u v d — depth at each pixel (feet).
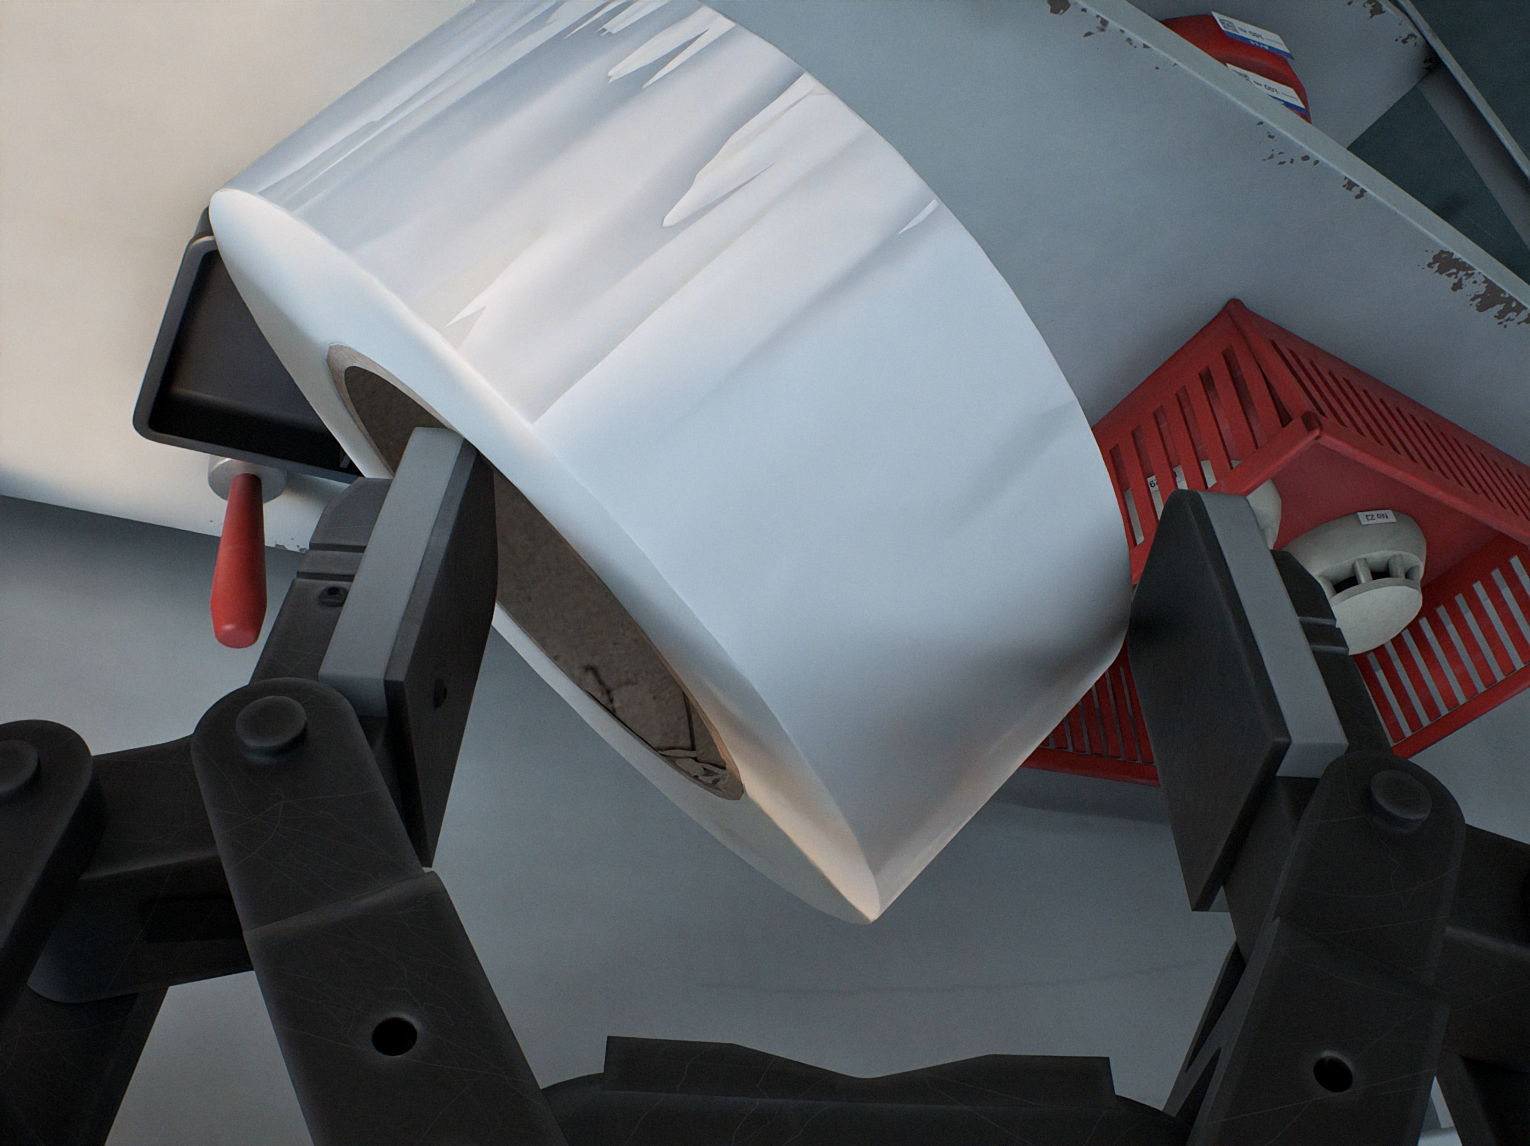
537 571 0.606
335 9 1.185
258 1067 1.577
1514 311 1.891
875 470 0.360
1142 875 2.758
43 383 1.508
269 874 0.270
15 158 1.233
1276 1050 0.245
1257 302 1.794
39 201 1.286
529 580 0.605
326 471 1.641
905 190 0.362
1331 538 2.292
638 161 0.350
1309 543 2.315
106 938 0.297
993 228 1.601
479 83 0.370
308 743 0.298
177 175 1.305
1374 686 2.666
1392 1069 0.244
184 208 1.344
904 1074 0.260
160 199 1.326
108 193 1.302
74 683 1.680
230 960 0.317
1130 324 1.795
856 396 0.355
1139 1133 0.252
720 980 2.043
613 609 0.611
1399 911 0.295
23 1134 0.258
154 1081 1.492
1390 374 1.983
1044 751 2.306
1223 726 0.374
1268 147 1.546
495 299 0.335
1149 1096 2.439
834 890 0.492
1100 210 1.601
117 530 1.828
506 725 2.058
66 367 1.496
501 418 0.342
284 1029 0.226
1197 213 1.629
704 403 0.341
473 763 1.989
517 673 2.120
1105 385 1.901
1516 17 4.768
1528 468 2.264
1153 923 2.700
